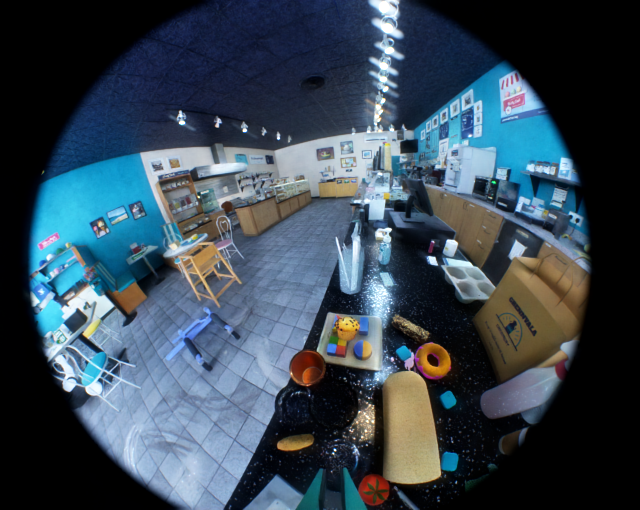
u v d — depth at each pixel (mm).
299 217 4644
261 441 191
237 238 3848
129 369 793
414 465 81
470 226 1483
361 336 388
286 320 1379
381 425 196
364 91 2031
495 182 940
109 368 712
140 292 1826
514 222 749
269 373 941
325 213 4632
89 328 721
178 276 2490
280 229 3856
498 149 982
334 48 920
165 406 610
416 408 157
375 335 378
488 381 171
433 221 839
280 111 2752
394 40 636
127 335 1185
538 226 501
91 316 573
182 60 566
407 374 220
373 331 391
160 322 1428
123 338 1132
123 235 2029
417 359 279
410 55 817
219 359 1044
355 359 334
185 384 811
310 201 6714
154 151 2257
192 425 546
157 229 2830
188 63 648
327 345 390
